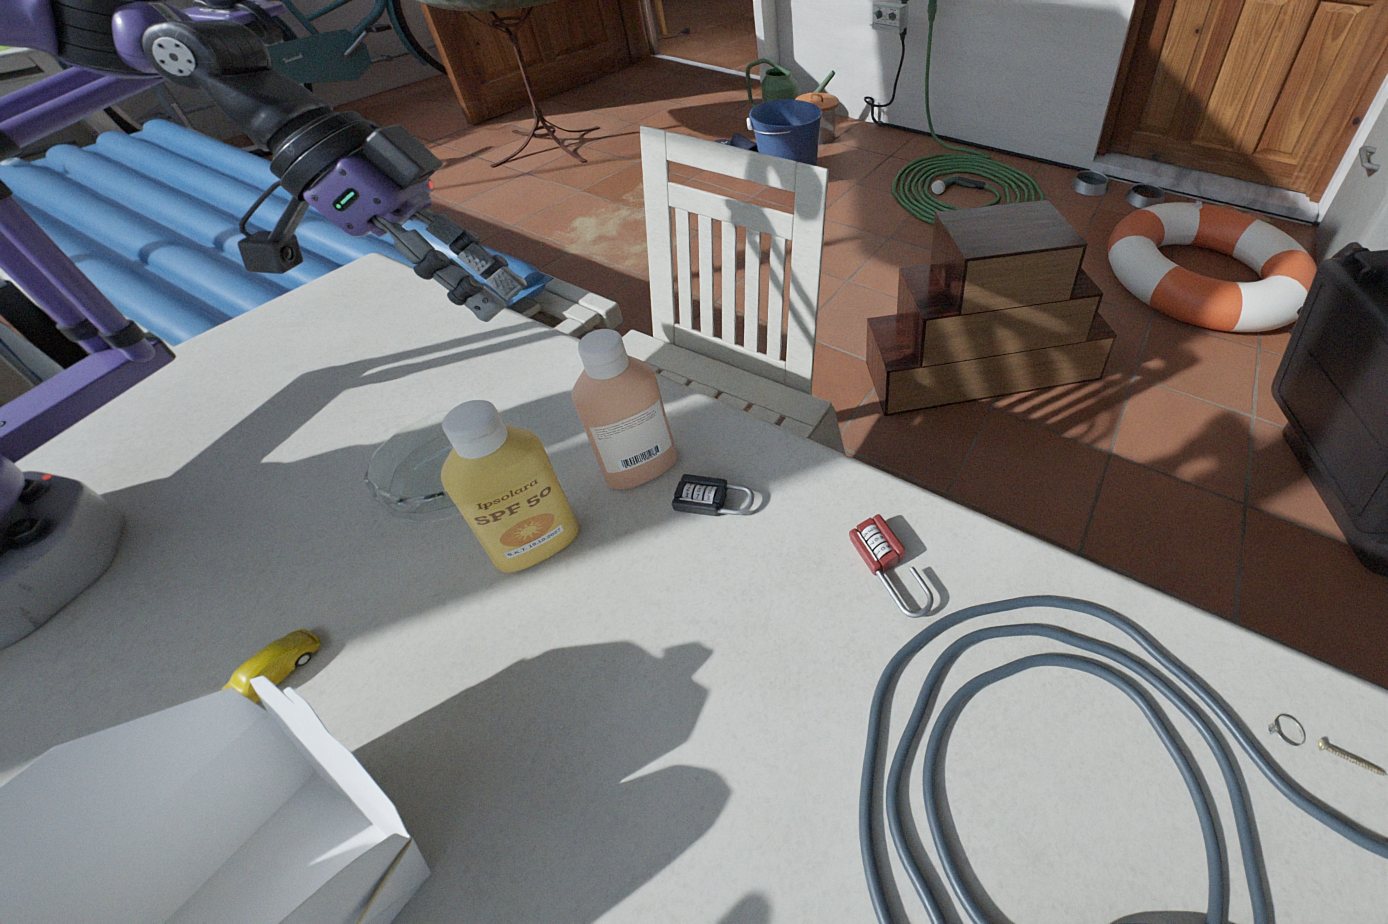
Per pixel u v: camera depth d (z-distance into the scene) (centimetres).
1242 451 154.4
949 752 42.2
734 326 107.4
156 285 130.8
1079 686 45.5
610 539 53.6
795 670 45.9
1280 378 144.3
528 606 49.0
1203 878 37.5
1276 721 44.1
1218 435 158.2
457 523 54.4
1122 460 151.5
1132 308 197.4
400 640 46.9
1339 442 125.0
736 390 105.8
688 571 51.6
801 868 37.4
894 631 48.2
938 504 57.0
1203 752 42.5
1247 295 180.6
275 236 43.9
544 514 49.2
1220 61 234.2
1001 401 165.5
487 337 72.9
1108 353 166.3
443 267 43.9
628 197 244.0
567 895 36.3
